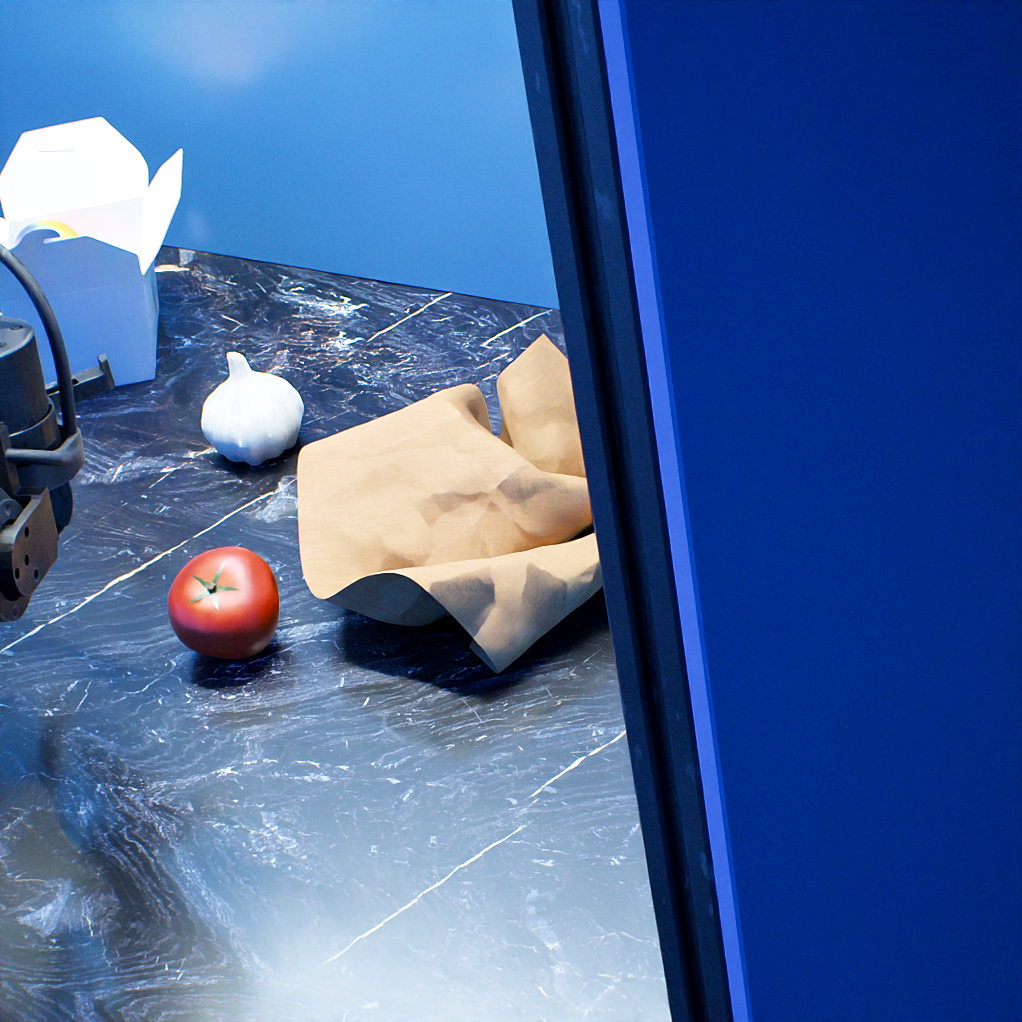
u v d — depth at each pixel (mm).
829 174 636
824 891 746
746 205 591
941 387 753
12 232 1725
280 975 1291
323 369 1693
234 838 1371
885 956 816
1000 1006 971
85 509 1613
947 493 779
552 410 1535
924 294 722
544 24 526
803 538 670
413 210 1708
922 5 673
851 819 756
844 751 737
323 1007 1271
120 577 1555
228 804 1391
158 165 1790
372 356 1696
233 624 1445
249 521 1579
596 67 526
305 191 1742
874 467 711
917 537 760
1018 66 760
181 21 1695
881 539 730
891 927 816
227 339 1736
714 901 683
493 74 1604
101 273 1634
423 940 1296
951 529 790
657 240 550
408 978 1278
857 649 729
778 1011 729
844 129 639
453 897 1315
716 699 636
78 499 1622
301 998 1278
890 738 775
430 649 1464
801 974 741
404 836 1354
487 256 1704
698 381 586
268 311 1755
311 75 1673
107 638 1513
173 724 1447
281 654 1480
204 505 1598
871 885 787
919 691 793
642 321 564
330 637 1485
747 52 574
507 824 1350
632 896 1298
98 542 1585
